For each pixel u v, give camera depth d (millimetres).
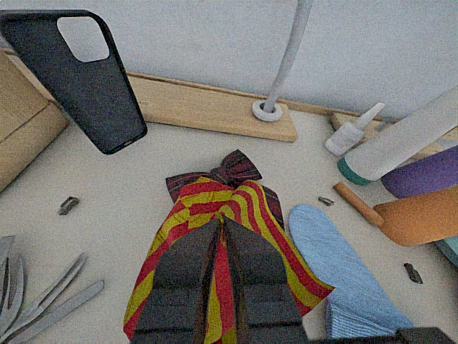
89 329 131
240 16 296
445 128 192
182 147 273
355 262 194
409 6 281
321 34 316
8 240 148
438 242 232
